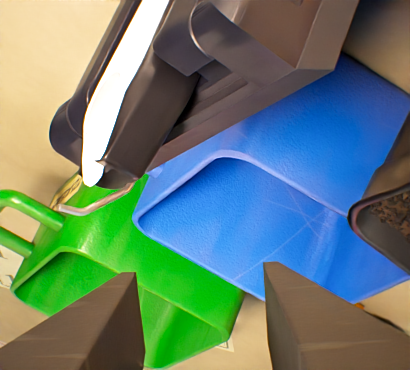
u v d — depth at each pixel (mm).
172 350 565
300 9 226
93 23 452
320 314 104
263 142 381
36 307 559
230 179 473
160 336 580
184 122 250
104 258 487
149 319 582
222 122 251
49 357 99
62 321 108
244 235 467
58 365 97
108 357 107
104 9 442
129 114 235
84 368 98
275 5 222
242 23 217
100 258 487
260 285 463
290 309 106
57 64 486
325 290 110
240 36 218
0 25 476
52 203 560
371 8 389
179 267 501
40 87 506
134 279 120
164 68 239
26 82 507
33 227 632
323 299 107
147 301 585
